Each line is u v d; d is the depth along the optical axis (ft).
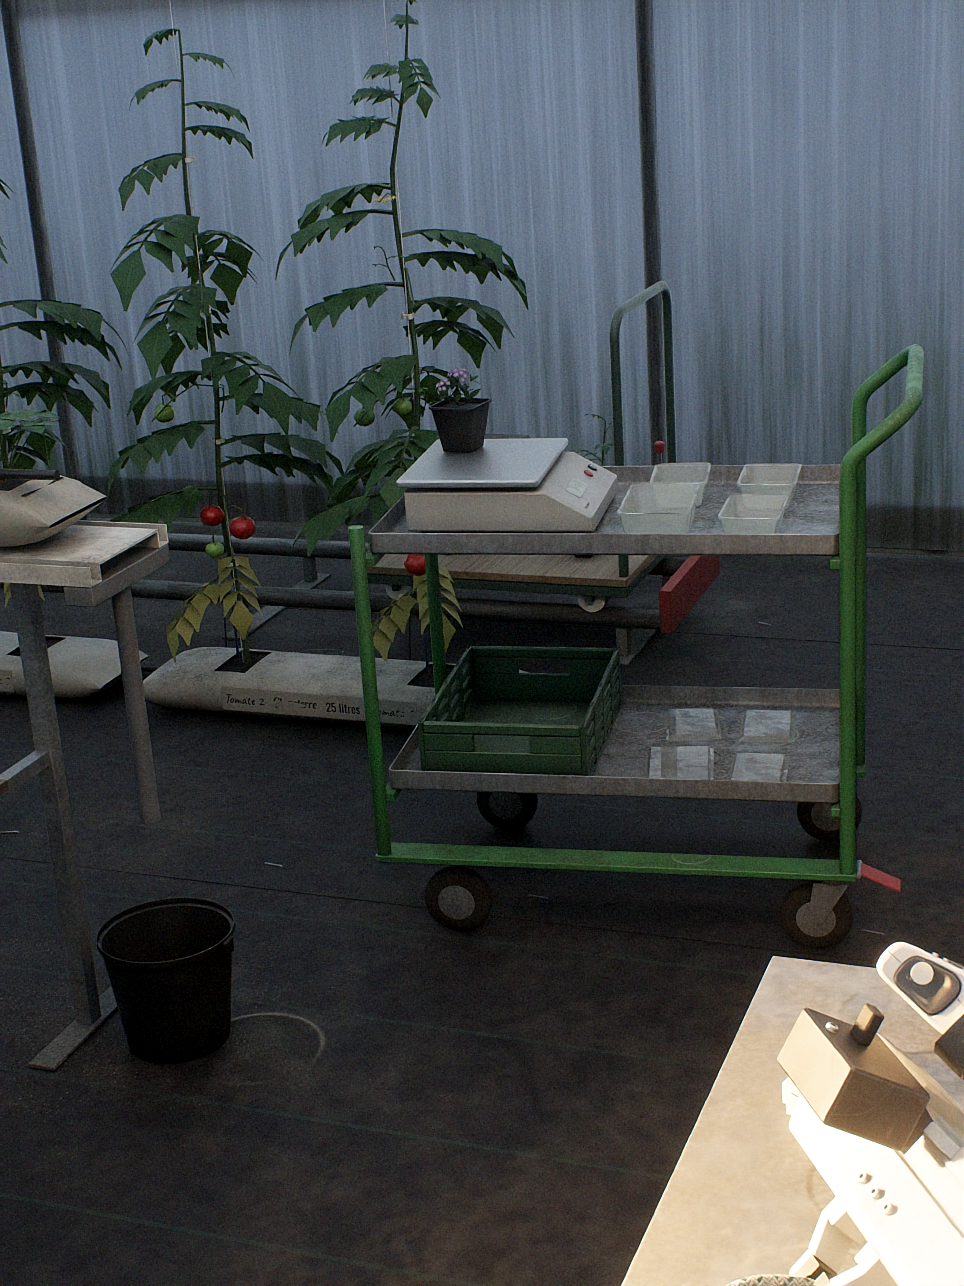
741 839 12.445
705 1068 9.933
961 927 11.165
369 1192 9.110
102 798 13.730
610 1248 8.603
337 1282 8.500
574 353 18.379
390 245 18.672
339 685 14.638
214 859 12.653
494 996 10.759
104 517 21.026
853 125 16.769
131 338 20.042
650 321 17.862
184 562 19.171
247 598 14.529
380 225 18.639
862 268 17.154
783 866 10.899
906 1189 3.096
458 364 18.840
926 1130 3.094
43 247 19.909
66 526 9.706
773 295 17.517
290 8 18.221
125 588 9.592
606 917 11.548
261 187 18.946
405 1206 8.989
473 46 17.722
